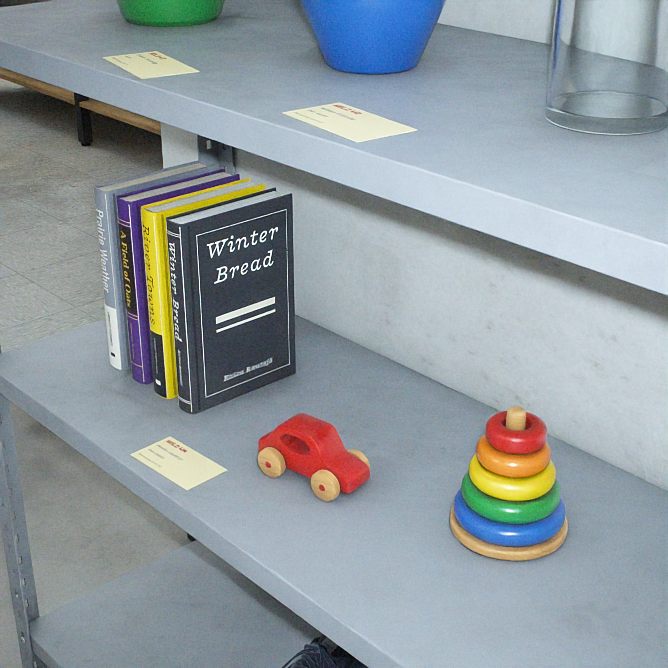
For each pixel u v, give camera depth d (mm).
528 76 1009
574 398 1262
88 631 1643
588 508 1162
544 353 1276
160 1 1200
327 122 871
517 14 1166
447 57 1081
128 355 1435
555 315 1247
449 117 886
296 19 1259
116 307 1402
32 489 2192
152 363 1372
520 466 1060
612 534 1122
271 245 1334
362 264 1466
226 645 1615
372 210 1421
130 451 1265
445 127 860
